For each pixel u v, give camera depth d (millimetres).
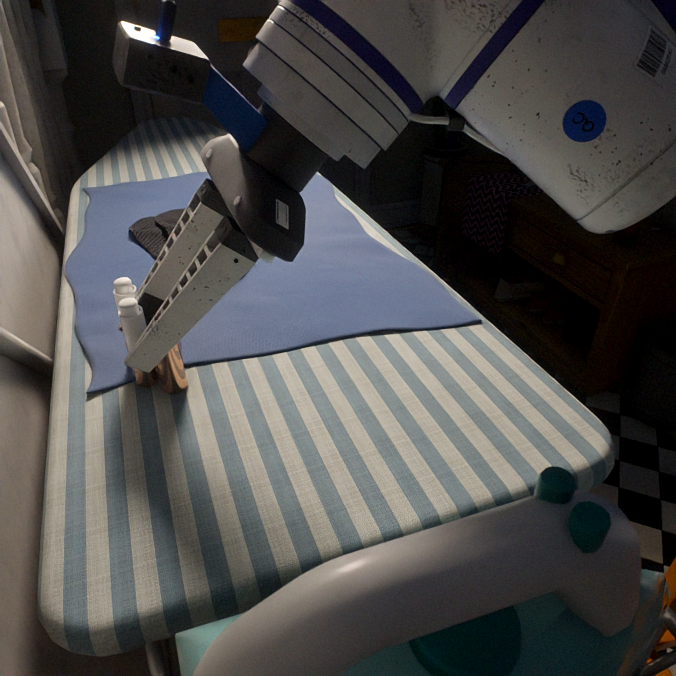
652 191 276
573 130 275
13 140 630
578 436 361
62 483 336
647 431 1590
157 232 633
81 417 386
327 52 274
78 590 276
